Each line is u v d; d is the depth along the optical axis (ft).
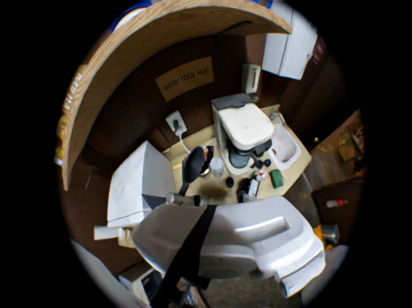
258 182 1.066
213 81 0.851
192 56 0.513
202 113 1.242
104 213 0.947
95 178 0.736
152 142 1.210
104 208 1.010
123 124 0.670
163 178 1.151
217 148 1.662
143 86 0.528
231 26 0.198
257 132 0.597
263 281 1.443
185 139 1.493
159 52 0.348
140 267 0.953
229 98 0.827
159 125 1.050
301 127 2.471
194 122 1.327
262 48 0.474
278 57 0.414
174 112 0.989
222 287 1.749
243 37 0.380
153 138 1.162
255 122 0.648
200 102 1.065
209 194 1.321
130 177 0.738
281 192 1.050
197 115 1.236
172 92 0.773
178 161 1.715
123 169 0.857
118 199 0.638
